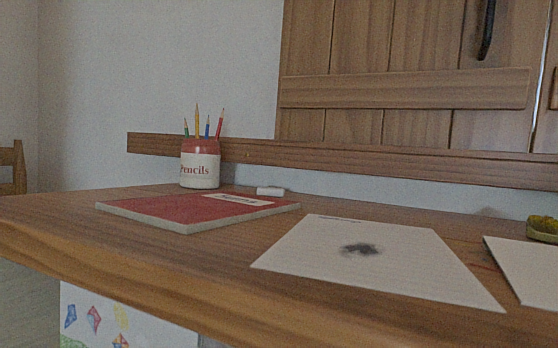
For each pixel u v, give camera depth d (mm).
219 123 587
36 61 993
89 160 913
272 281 188
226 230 298
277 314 162
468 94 470
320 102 568
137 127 823
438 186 529
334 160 552
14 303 384
